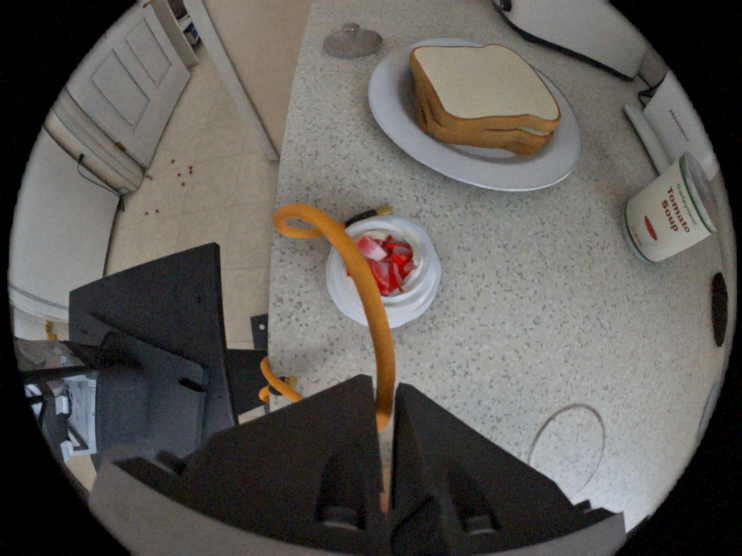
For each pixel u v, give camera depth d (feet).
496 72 0.638
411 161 0.730
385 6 0.954
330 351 0.627
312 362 0.623
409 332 0.631
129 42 2.559
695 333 0.571
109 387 0.530
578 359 0.595
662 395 0.543
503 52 0.661
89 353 0.551
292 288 0.663
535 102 0.608
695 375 0.534
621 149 0.739
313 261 0.676
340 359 0.622
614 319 0.611
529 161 0.664
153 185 4.313
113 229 4.164
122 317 0.780
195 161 4.360
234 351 1.336
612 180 0.707
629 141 0.750
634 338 0.595
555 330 0.615
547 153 0.667
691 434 0.465
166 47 3.771
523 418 0.573
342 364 0.620
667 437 0.499
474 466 0.172
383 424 0.286
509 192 0.701
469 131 0.628
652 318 0.602
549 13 0.670
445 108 0.597
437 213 0.692
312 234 0.590
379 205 0.702
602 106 0.790
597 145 0.740
